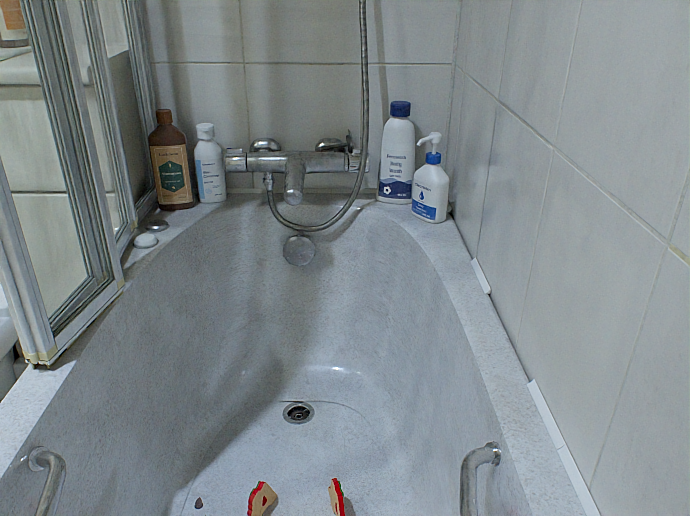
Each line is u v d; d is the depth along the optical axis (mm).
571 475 600
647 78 468
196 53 1183
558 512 562
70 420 743
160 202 1217
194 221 1185
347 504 1038
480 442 735
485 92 965
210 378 1256
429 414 1019
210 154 1217
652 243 462
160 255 1067
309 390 1304
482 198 985
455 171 1198
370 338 1313
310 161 1196
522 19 776
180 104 1233
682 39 421
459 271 999
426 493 995
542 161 701
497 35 892
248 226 1269
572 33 613
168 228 1148
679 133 425
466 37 1100
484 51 969
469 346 815
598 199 555
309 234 1286
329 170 1210
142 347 988
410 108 1190
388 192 1264
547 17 685
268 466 1114
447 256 1050
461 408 831
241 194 1318
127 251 1056
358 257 1285
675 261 431
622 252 509
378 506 1034
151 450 1004
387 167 1241
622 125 509
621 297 511
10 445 634
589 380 575
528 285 756
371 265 1271
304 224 1280
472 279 975
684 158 419
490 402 712
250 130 1263
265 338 1347
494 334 831
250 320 1329
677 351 428
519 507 594
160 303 1062
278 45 1179
